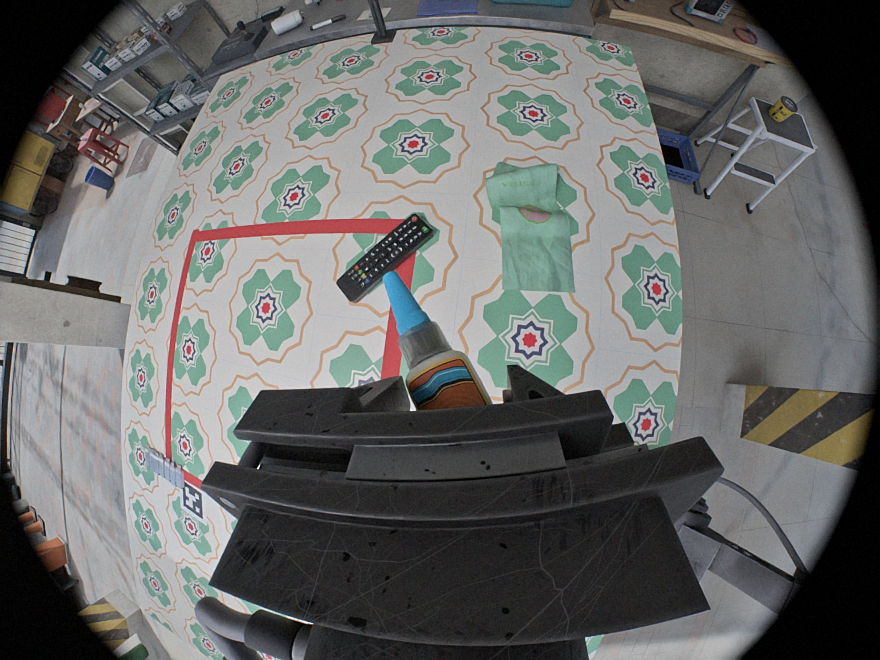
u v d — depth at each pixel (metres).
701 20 0.516
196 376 0.486
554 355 0.401
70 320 0.424
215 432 0.466
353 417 0.059
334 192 0.478
